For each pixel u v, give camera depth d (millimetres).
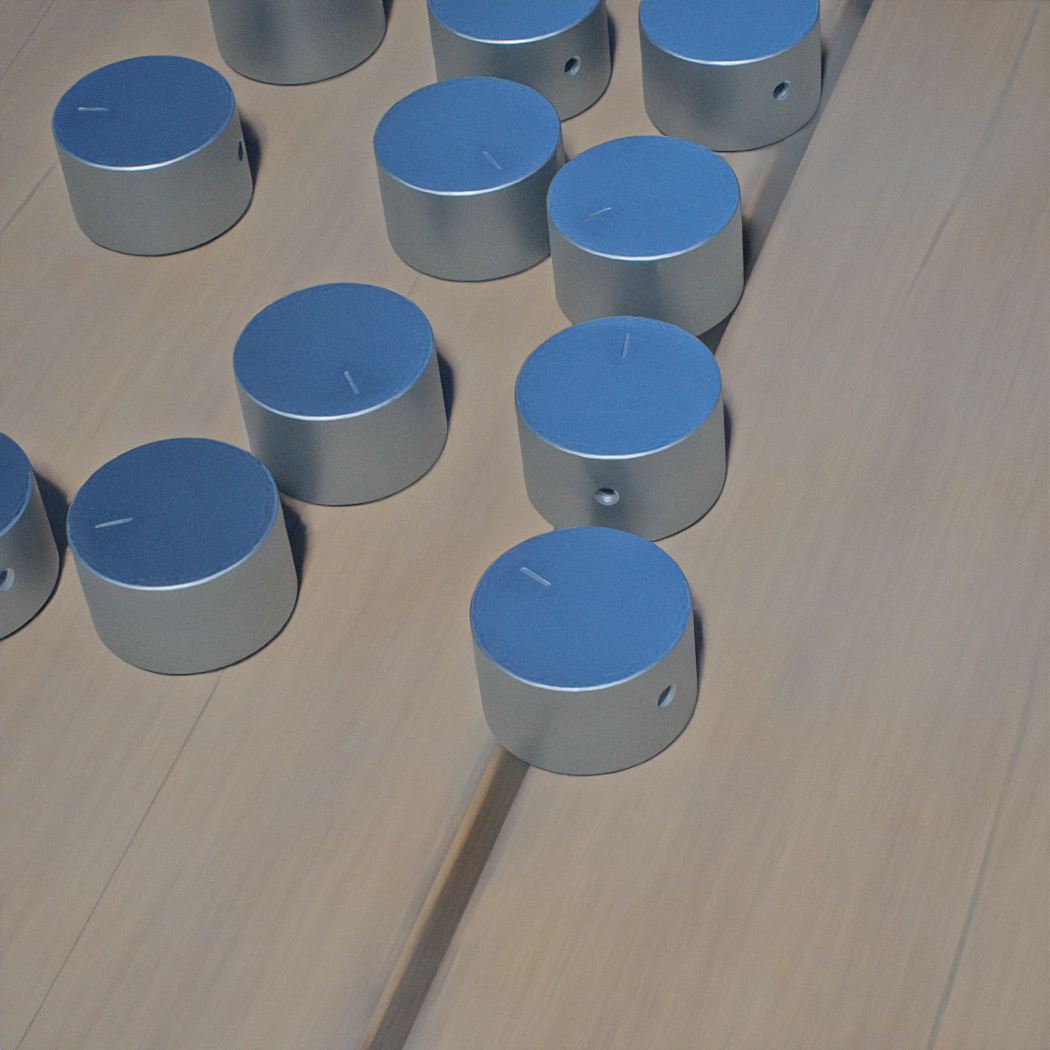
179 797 383
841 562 404
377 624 402
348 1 478
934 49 481
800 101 463
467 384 434
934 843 369
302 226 462
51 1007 361
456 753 385
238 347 414
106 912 371
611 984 358
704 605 400
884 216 453
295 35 478
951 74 477
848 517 409
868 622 396
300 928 367
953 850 368
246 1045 355
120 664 400
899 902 363
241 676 397
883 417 423
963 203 454
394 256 455
